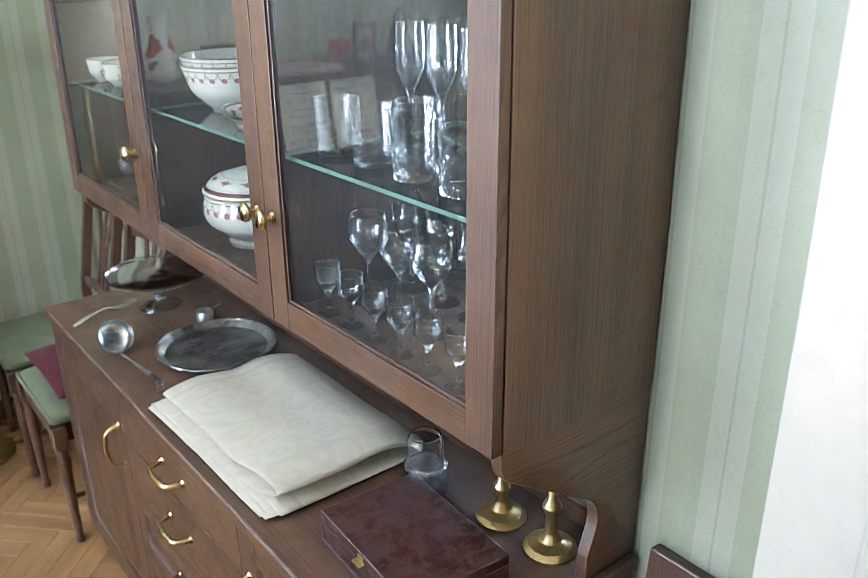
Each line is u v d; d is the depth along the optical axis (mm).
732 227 1101
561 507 1367
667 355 1241
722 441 1199
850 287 719
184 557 1887
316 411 1732
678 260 1183
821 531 796
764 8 992
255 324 2220
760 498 1171
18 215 3284
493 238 971
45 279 3424
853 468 751
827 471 777
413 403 1198
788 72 988
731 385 1164
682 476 1275
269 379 1883
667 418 1271
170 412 1798
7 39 3076
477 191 973
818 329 757
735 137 1065
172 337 2161
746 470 1178
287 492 1485
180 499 1794
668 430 1275
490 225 970
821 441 777
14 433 3377
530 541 1402
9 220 3268
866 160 683
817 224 737
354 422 1663
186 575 1921
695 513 1273
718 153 1090
